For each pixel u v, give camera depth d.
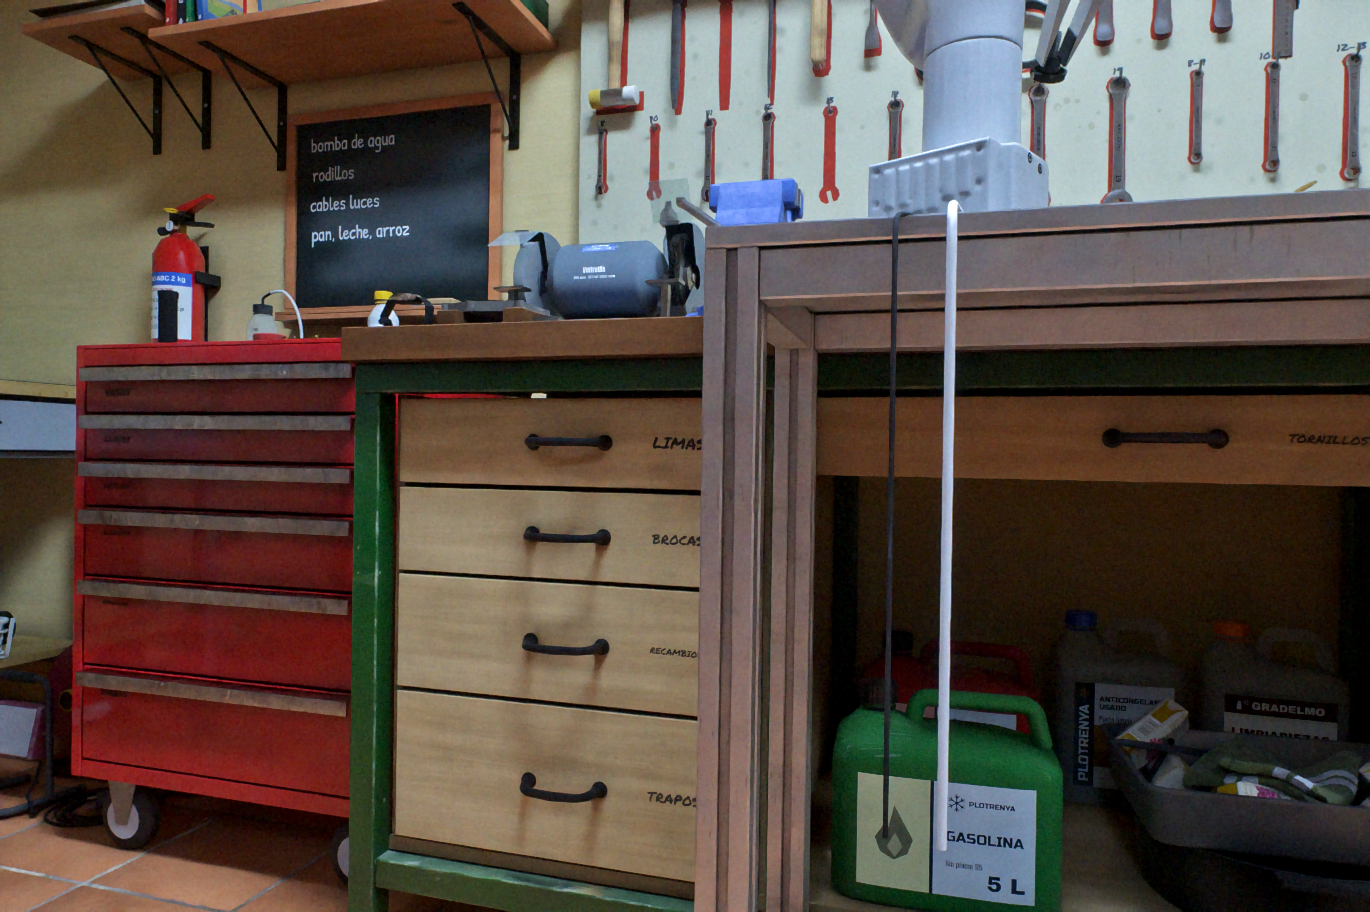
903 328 0.890
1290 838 0.979
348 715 1.421
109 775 1.568
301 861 1.575
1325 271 0.536
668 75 1.733
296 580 1.450
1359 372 0.867
